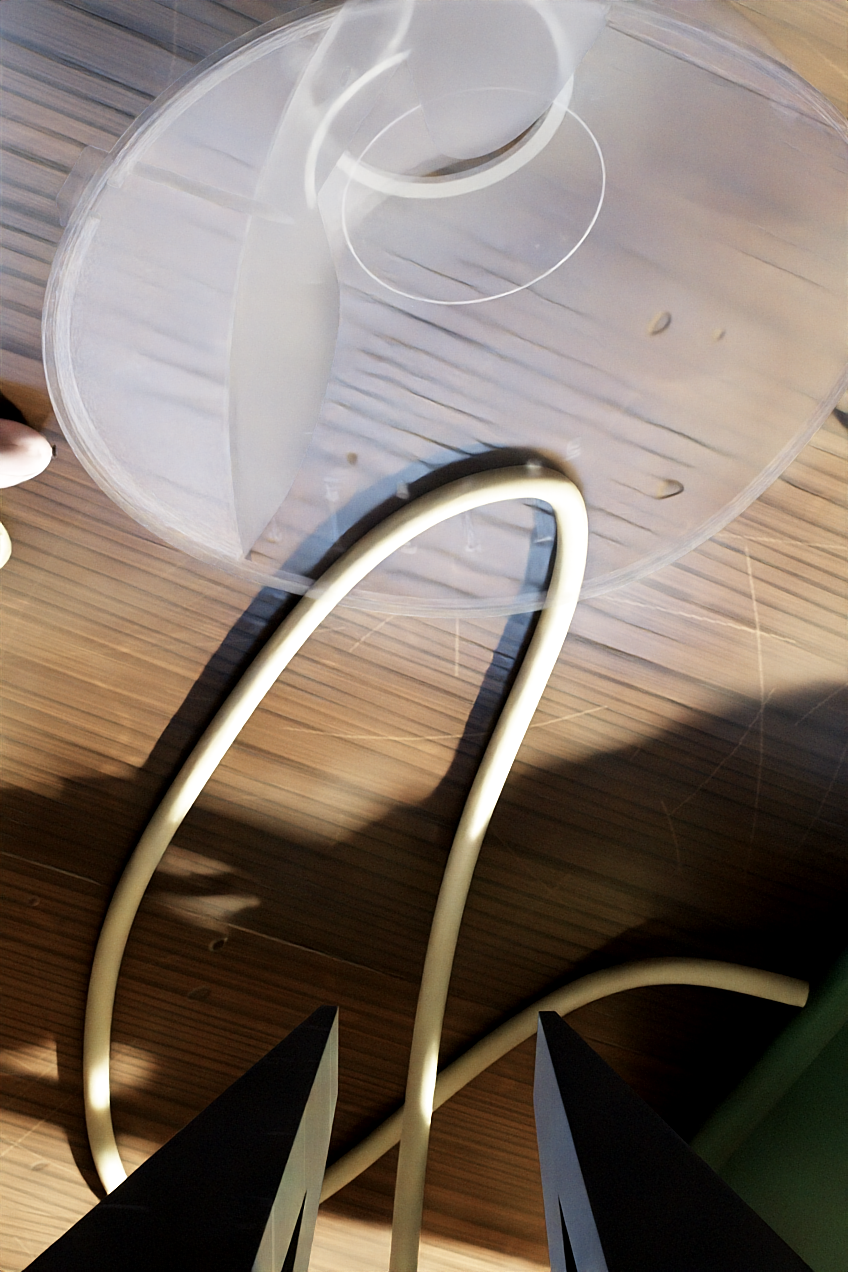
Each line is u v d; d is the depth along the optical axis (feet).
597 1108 0.799
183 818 1.886
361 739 1.840
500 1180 2.162
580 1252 0.771
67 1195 2.161
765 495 1.710
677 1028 2.046
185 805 1.852
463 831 1.874
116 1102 2.087
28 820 1.884
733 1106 2.022
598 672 1.805
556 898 1.949
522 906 1.953
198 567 1.737
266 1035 2.040
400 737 1.840
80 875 1.921
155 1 1.474
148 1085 2.074
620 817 1.896
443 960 1.903
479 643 1.786
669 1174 0.765
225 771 1.857
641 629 1.781
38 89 1.507
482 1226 2.202
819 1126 1.934
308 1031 0.839
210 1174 0.760
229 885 1.931
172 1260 0.720
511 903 1.951
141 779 1.860
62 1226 2.188
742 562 1.746
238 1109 0.794
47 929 1.957
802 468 1.696
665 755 1.857
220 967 1.988
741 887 1.946
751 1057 2.070
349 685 1.808
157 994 2.006
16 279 1.590
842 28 1.495
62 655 1.784
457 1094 2.091
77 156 1.536
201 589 1.749
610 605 1.767
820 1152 1.927
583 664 1.800
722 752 1.857
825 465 1.695
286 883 1.931
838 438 1.682
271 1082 0.809
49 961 1.979
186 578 1.743
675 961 1.964
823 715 1.836
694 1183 0.761
